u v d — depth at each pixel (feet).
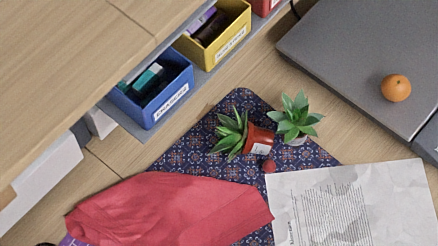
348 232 4.330
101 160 4.597
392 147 4.571
